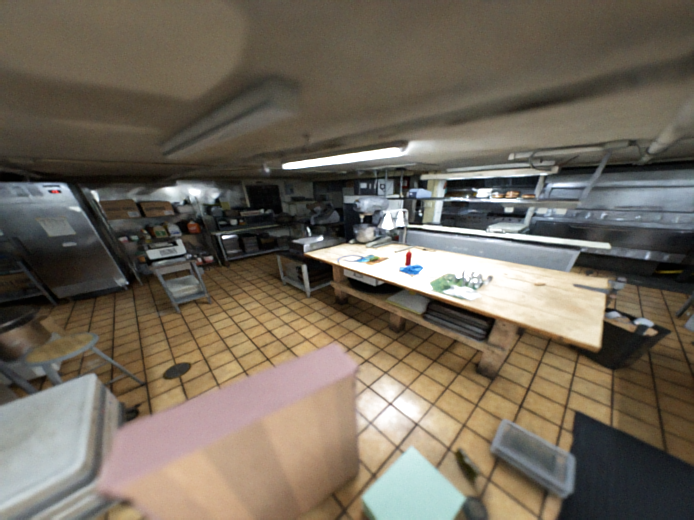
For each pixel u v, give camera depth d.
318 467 0.914
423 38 0.413
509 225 4.030
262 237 4.788
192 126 0.904
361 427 1.392
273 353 2.045
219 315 2.697
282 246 5.100
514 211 5.265
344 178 4.444
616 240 3.468
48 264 2.816
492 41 0.427
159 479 0.526
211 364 1.934
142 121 0.844
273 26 0.373
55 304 3.034
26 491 0.785
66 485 0.849
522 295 1.538
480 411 1.471
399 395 1.602
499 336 1.531
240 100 0.641
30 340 1.717
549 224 3.958
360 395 1.608
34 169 2.216
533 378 1.713
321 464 0.917
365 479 1.144
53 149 1.306
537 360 1.885
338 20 0.364
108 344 2.227
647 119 1.001
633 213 3.254
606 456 1.208
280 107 0.569
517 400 1.539
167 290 2.593
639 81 0.454
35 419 1.041
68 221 2.802
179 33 0.380
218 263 4.659
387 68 0.514
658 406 1.475
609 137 1.387
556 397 1.554
